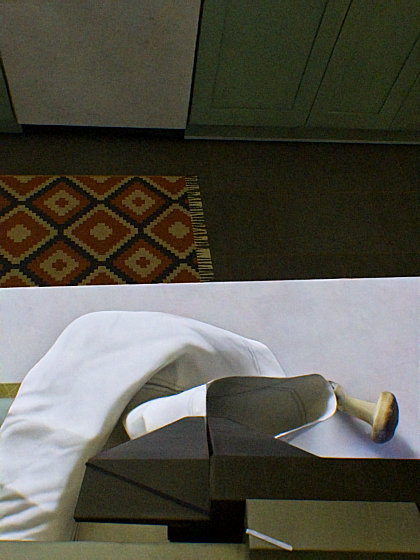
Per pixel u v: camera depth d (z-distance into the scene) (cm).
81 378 30.3
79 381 30.1
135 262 150.8
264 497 6.3
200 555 6.1
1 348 35.5
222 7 139.5
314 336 39.6
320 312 41.0
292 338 39.2
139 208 163.5
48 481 26.2
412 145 203.3
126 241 154.9
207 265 154.1
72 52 144.6
